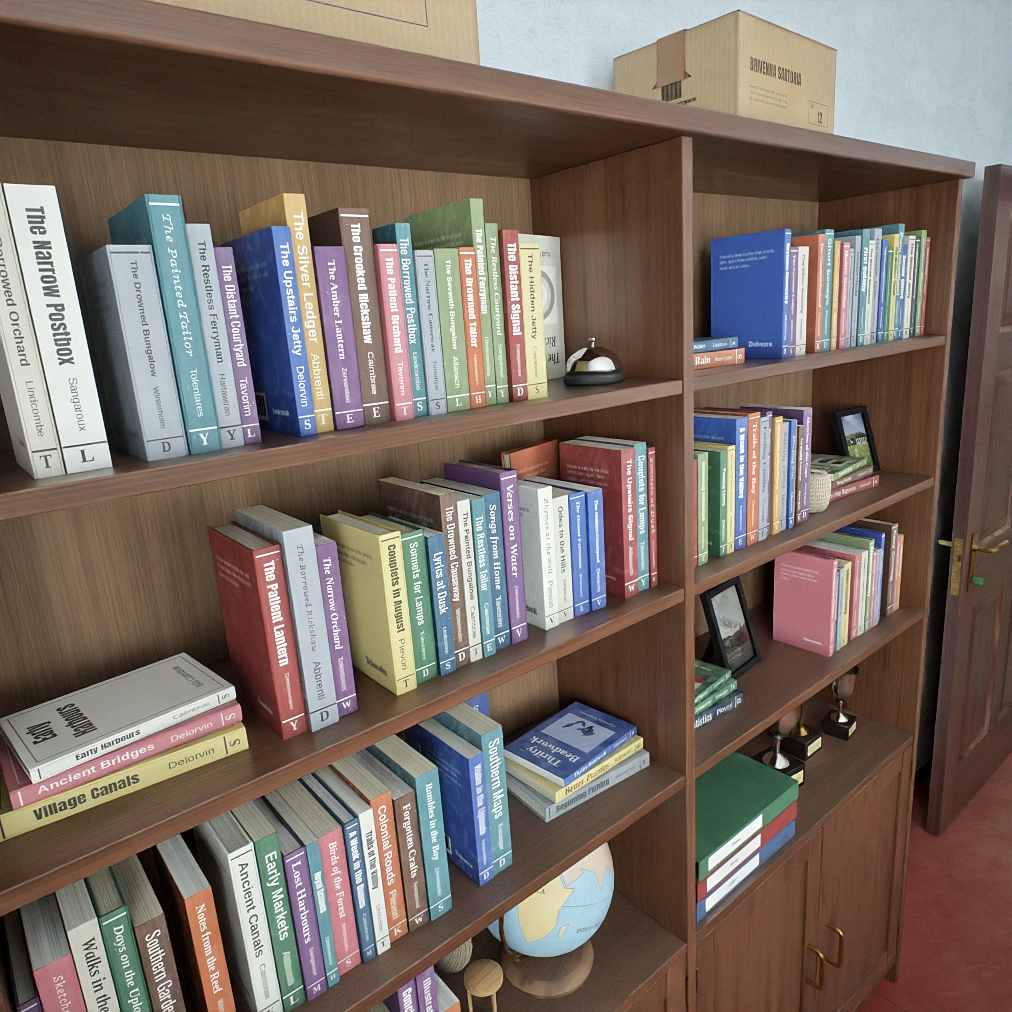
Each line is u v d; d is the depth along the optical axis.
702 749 1.189
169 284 0.594
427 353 0.761
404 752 0.887
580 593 0.974
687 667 1.082
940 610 2.558
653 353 1.005
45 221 0.538
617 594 1.036
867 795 1.606
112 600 0.833
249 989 0.766
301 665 0.724
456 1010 0.946
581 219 1.055
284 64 0.575
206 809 0.644
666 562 1.066
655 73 1.092
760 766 1.457
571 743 1.133
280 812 0.814
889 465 1.641
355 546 0.805
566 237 1.085
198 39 0.533
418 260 0.737
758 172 1.201
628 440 1.030
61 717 0.692
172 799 0.648
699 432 1.196
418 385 0.763
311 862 0.766
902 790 1.737
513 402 0.844
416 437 0.724
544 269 1.066
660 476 1.041
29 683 0.793
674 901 1.208
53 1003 0.624
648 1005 1.161
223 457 0.607
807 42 1.109
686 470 1.008
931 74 1.922
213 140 0.774
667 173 0.928
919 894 2.188
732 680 1.316
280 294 0.654
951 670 2.253
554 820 1.047
